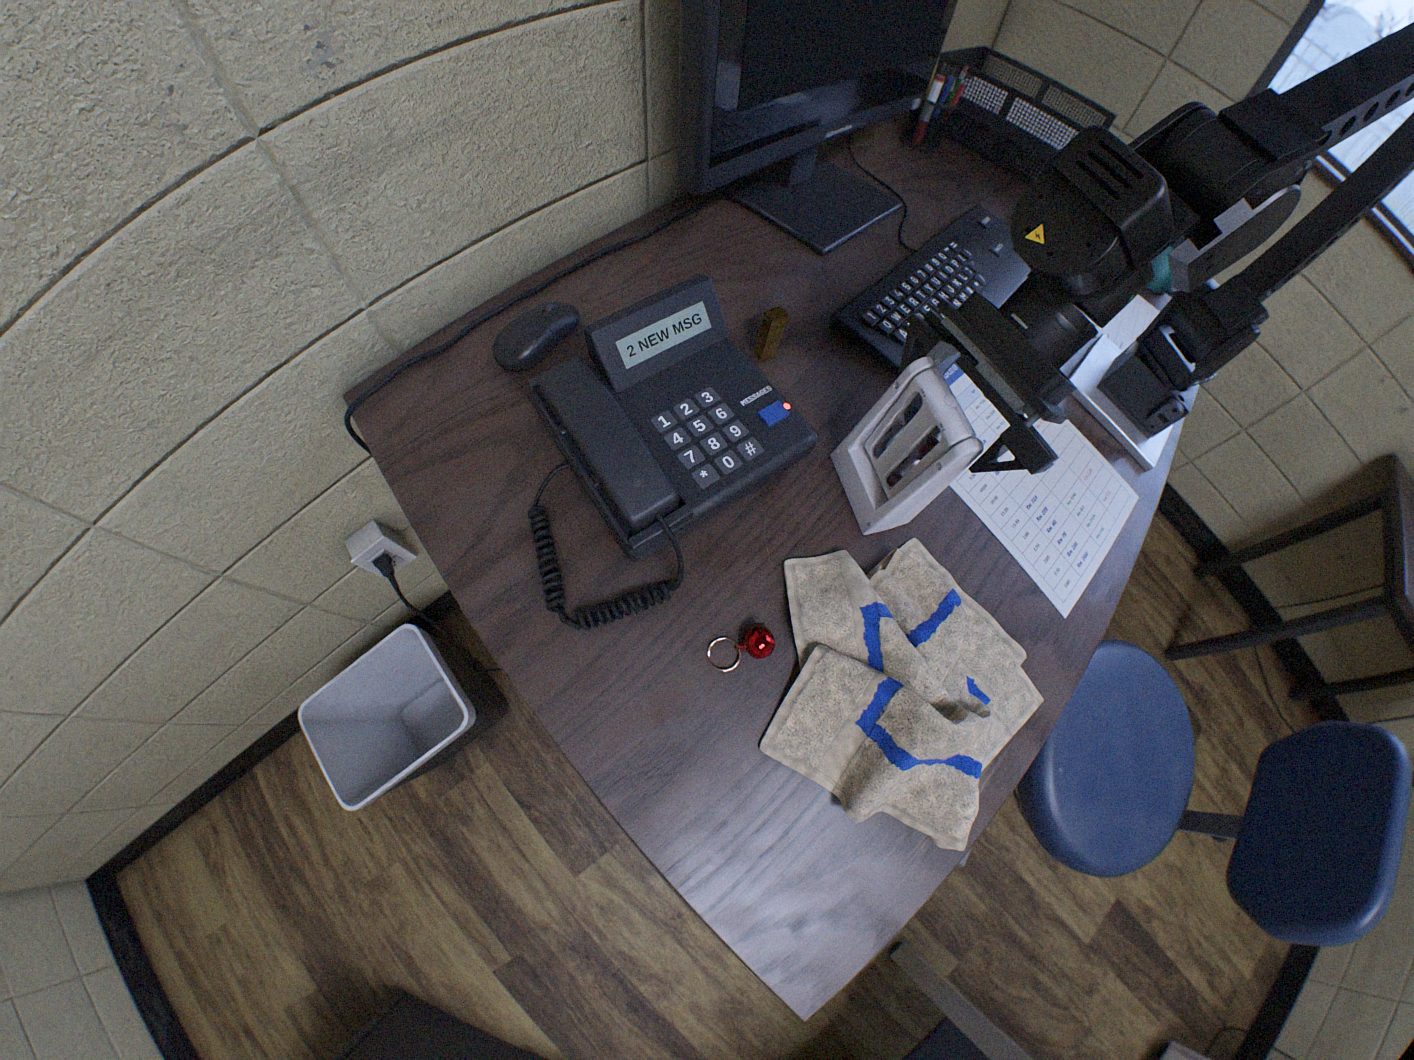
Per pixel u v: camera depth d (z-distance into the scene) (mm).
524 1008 707
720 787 318
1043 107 570
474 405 475
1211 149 130
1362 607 425
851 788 297
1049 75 777
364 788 707
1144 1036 492
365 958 737
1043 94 685
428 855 859
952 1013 487
